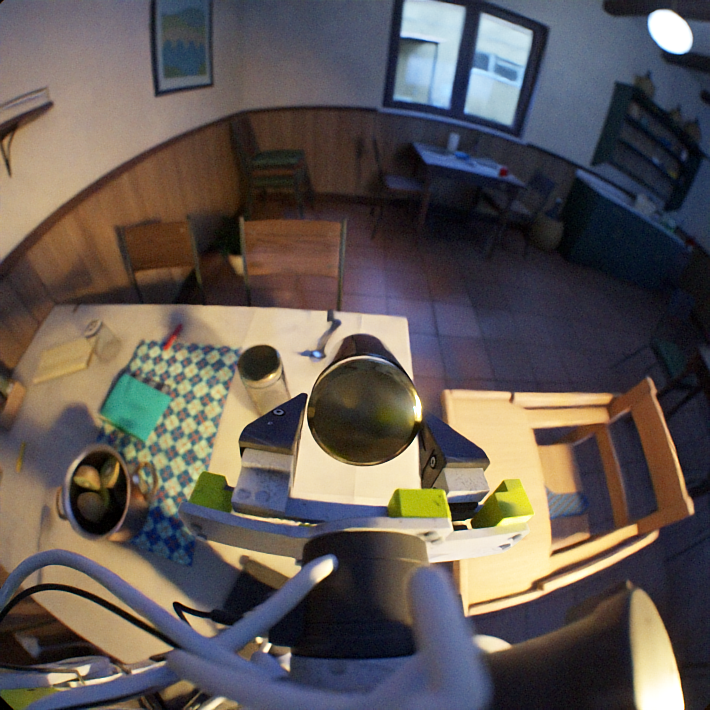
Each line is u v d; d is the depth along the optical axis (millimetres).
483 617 756
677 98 865
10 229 381
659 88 921
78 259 754
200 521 95
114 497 331
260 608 59
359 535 91
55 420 410
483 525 120
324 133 2162
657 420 415
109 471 323
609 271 2555
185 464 420
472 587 340
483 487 122
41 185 454
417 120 2027
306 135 2172
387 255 2169
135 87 684
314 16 1232
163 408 474
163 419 465
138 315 629
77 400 454
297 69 1646
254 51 1453
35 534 240
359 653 52
